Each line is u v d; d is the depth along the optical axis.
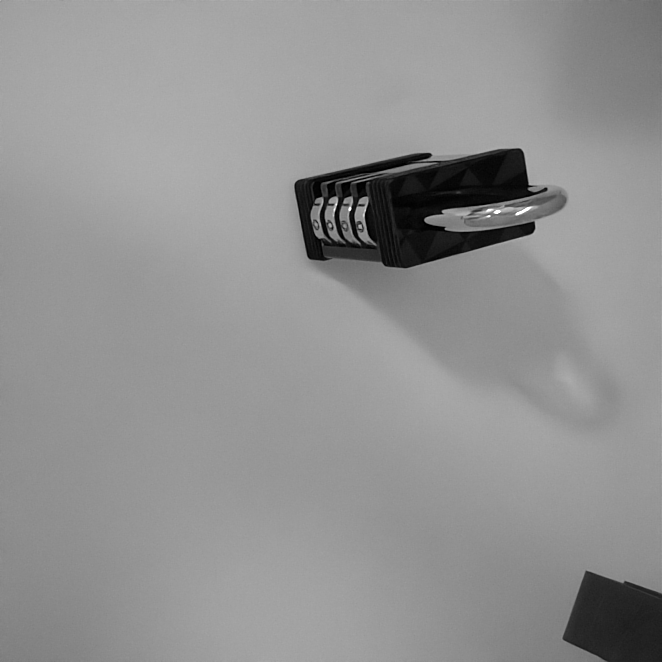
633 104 0.584
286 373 0.517
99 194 0.475
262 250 0.507
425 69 0.533
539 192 0.450
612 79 0.578
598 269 0.583
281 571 0.523
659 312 0.602
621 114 0.582
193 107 0.489
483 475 0.565
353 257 0.485
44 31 0.461
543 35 0.559
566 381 0.581
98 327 0.479
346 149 0.520
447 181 0.460
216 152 0.495
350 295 0.527
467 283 0.552
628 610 0.070
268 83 0.502
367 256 0.476
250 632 0.519
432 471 0.552
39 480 0.474
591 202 0.578
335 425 0.529
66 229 0.471
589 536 0.595
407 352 0.541
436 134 0.538
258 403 0.512
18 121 0.459
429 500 0.553
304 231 0.512
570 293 0.577
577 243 0.577
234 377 0.506
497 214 0.424
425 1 0.530
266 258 0.508
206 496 0.505
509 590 0.577
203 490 0.505
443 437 0.553
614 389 0.594
